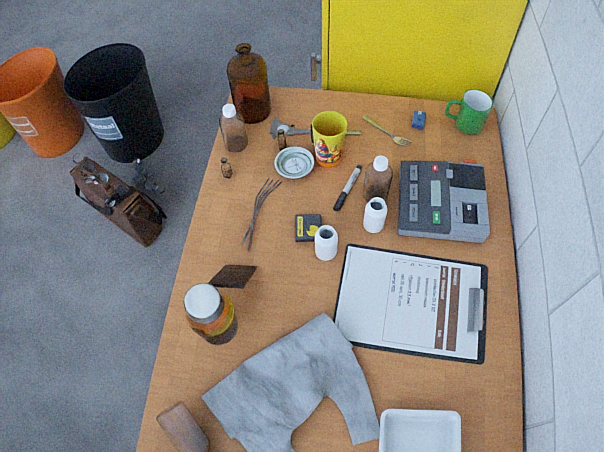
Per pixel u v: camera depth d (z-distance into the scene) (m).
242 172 1.143
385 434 0.827
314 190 1.113
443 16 1.077
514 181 1.089
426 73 1.247
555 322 0.785
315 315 0.956
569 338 0.721
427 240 1.042
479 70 1.207
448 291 0.974
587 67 0.722
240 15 2.889
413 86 1.296
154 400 0.864
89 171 1.765
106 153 2.312
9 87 2.114
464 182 1.068
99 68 2.106
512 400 0.855
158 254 2.011
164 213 2.002
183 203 2.145
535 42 0.974
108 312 1.871
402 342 0.919
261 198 1.097
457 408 0.852
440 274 0.994
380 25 1.129
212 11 2.925
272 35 2.767
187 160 2.274
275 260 1.021
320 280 0.996
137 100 1.981
